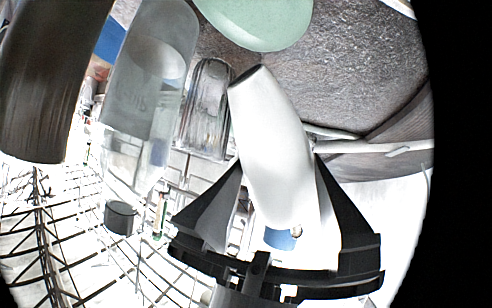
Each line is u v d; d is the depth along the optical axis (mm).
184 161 3526
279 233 1224
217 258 99
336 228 55
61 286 1124
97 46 880
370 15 52
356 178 516
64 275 1455
